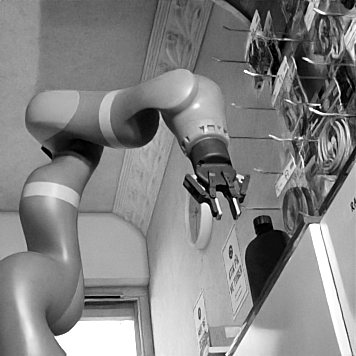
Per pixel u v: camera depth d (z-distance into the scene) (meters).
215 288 3.090
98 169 4.303
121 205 4.563
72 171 1.812
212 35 3.202
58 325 1.689
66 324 1.706
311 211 1.694
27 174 4.268
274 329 1.069
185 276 3.594
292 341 1.002
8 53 3.527
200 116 1.557
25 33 3.441
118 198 4.522
